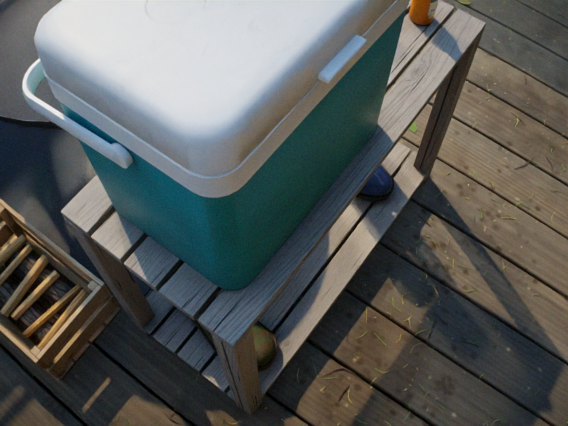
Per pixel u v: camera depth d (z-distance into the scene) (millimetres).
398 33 705
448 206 1430
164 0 553
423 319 1295
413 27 1005
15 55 1044
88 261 1354
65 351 1176
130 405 1203
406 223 1408
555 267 1351
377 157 874
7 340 1265
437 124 1248
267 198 638
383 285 1334
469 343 1267
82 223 822
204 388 1223
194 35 530
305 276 1279
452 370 1238
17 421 1179
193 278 783
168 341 1210
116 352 1258
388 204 1363
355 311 1304
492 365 1242
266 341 1164
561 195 1446
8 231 1338
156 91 498
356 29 578
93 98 538
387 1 607
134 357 1253
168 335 1216
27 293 1287
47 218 1408
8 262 1306
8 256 1285
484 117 1561
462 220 1411
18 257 1276
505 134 1535
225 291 775
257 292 774
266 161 572
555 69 1653
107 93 511
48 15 549
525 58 1671
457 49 981
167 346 1205
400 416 1194
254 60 514
